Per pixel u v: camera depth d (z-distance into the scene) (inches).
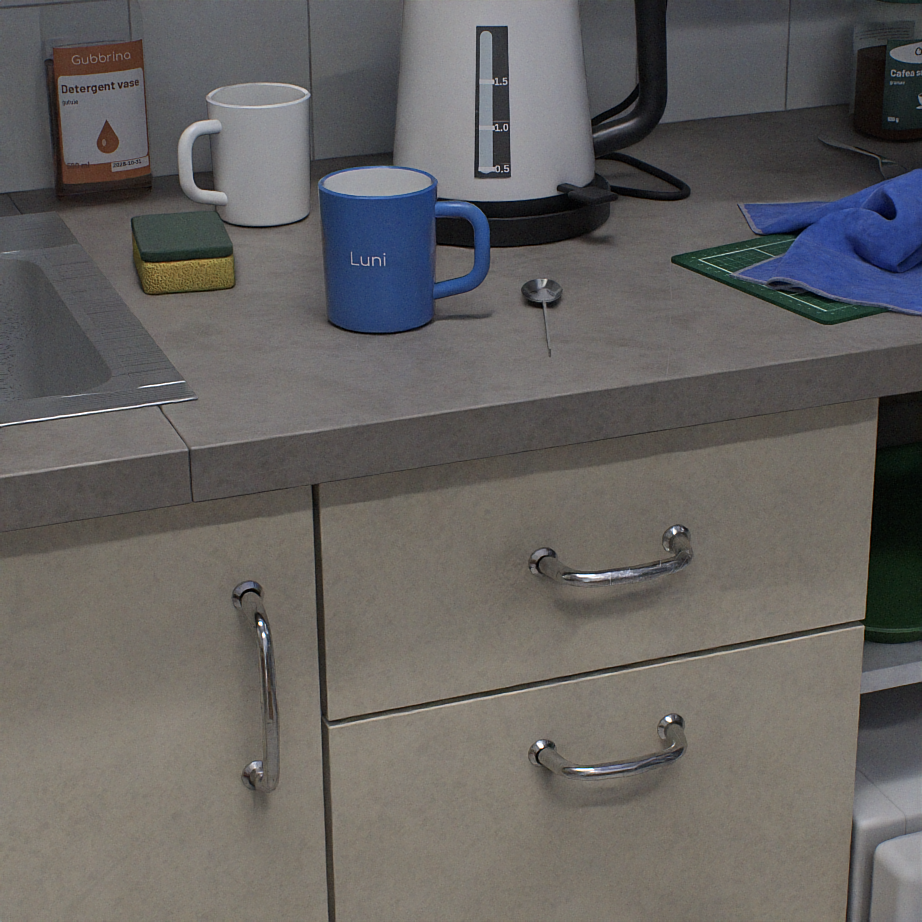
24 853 56.11
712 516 59.83
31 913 56.79
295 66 74.56
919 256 63.61
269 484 53.55
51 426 53.85
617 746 61.42
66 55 69.16
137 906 57.82
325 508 55.65
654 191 71.09
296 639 56.68
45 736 55.16
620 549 59.17
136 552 54.27
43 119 72.22
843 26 81.28
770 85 81.09
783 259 63.24
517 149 66.15
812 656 62.70
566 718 60.49
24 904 56.63
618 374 56.71
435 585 57.56
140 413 54.57
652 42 68.31
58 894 56.87
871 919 65.45
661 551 59.65
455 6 65.18
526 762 60.54
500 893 61.79
